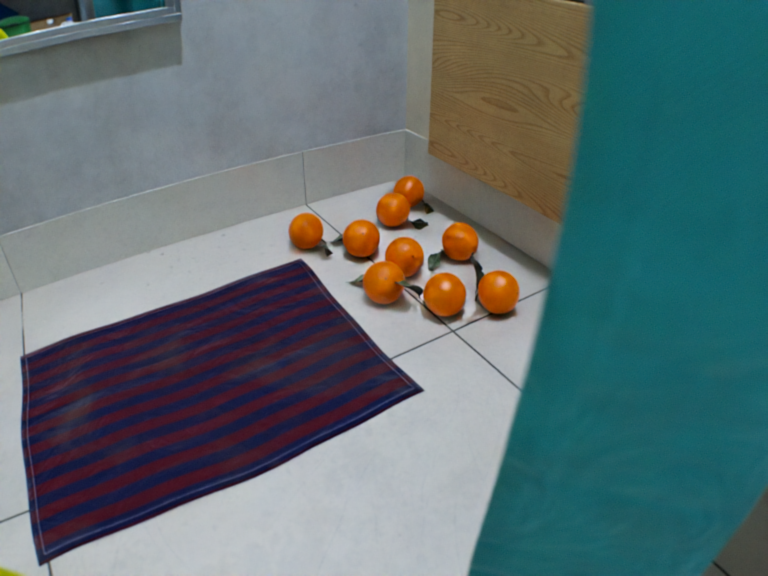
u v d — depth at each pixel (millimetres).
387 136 1142
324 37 946
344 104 1047
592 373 209
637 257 174
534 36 710
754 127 138
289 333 776
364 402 667
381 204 1004
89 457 585
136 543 503
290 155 1039
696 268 170
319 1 901
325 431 629
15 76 693
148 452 596
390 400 669
